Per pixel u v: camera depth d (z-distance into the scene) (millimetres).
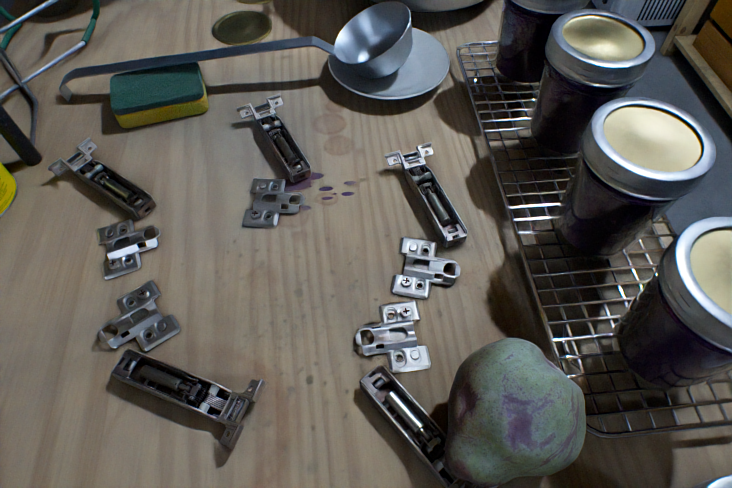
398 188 421
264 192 409
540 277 371
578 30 358
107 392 323
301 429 309
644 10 1916
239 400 309
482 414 254
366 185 423
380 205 411
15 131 409
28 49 539
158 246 388
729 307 230
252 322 351
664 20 1960
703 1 1747
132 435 307
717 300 232
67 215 406
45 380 327
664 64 1901
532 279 351
